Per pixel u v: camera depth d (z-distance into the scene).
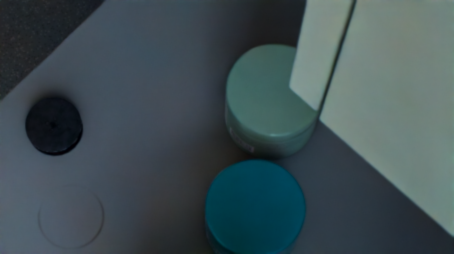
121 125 1.112
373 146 0.489
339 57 0.440
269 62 1.026
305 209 0.989
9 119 1.124
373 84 0.434
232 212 0.993
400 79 0.410
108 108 1.118
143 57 1.128
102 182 1.099
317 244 1.065
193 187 1.090
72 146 1.109
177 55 1.125
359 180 1.077
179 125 1.107
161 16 1.138
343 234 1.065
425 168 0.460
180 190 1.090
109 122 1.114
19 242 1.091
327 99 0.488
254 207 0.993
